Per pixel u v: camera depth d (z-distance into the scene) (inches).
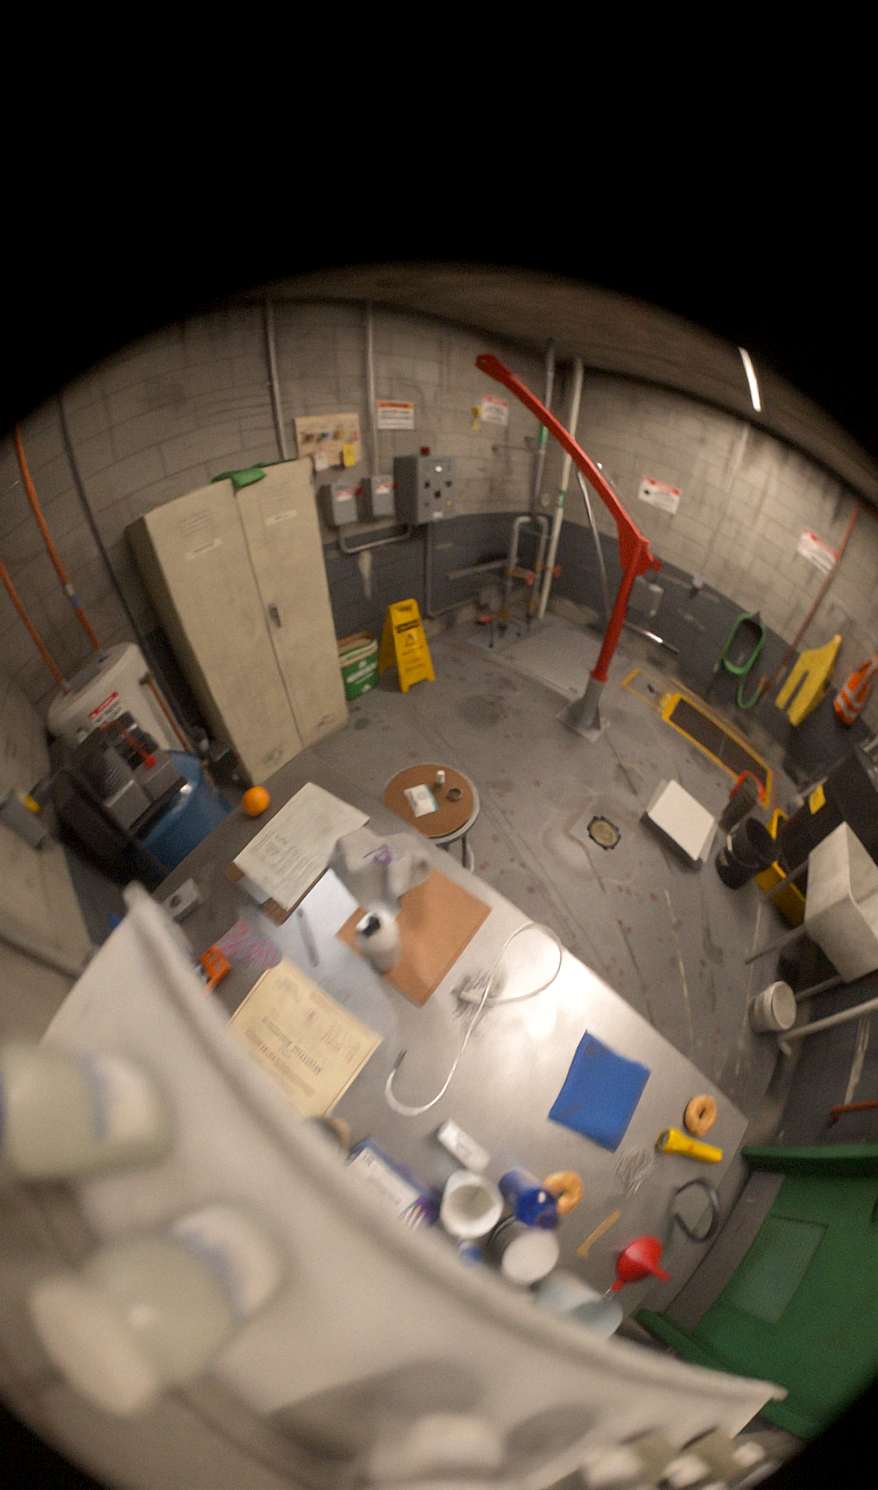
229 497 27.41
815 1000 52.34
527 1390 4.91
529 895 71.36
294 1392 4.73
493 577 92.04
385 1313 6.29
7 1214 3.33
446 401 34.46
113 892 33.94
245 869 32.53
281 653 59.20
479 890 31.92
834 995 46.12
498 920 30.90
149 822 35.80
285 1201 7.48
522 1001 28.39
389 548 70.22
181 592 35.06
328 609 59.23
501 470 63.99
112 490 16.58
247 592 44.02
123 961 9.79
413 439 43.11
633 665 108.44
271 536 38.34
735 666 83.82
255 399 17.10
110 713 35.91
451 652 104.61
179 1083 8.49
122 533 25.02
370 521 59.71
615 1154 23.55
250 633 50.78
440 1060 26.77
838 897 37.51
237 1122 8.22
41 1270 3.06
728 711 98.75
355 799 35.64
